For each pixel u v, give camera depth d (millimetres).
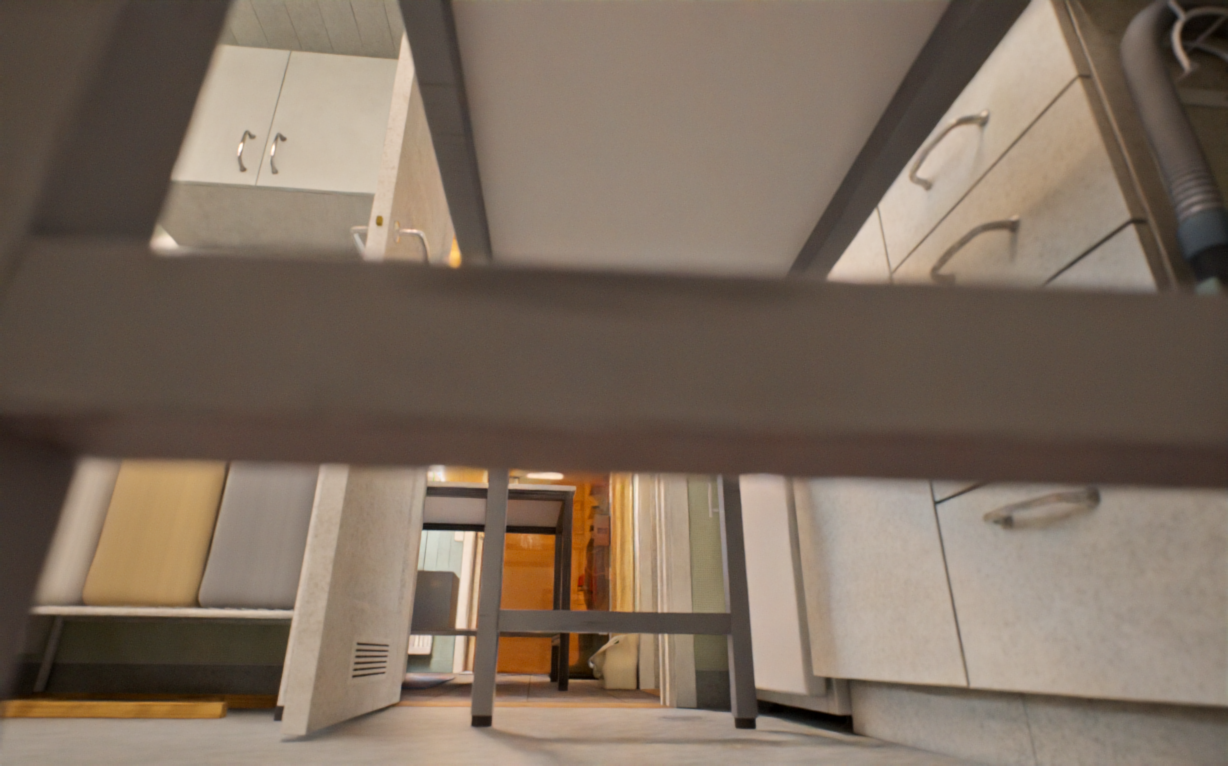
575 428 140
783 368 147
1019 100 784
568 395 141
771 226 977
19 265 146
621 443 148
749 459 158
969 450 149
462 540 5138
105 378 137
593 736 1152
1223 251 557
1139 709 668
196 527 1501
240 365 140
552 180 888
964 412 145
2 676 148
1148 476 168
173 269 148
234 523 1505
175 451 158
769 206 934
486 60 710
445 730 1212
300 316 145
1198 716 609
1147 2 755
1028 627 732
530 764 850
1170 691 566
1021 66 783
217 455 161
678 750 994
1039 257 740
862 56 700
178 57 205
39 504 156
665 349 147
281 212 2044
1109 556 632
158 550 1469
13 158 157
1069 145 705
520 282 151
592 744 1048
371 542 1399
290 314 145
